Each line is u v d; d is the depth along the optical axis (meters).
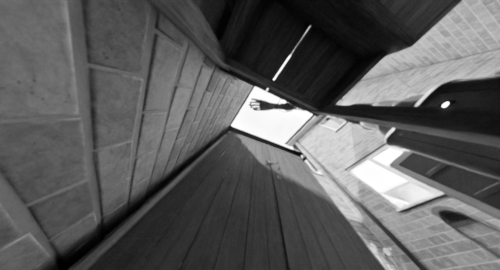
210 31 0.202
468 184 0.266
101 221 0.336
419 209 1.312
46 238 0.216
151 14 0.155
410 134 0.247
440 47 1.783
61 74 0.119
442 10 0.243
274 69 0.379
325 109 0.358
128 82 0.177
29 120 0.120
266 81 0.338
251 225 0.486
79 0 0.104
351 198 1.946
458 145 0.187
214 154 0.859
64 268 0.317
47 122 0.130
